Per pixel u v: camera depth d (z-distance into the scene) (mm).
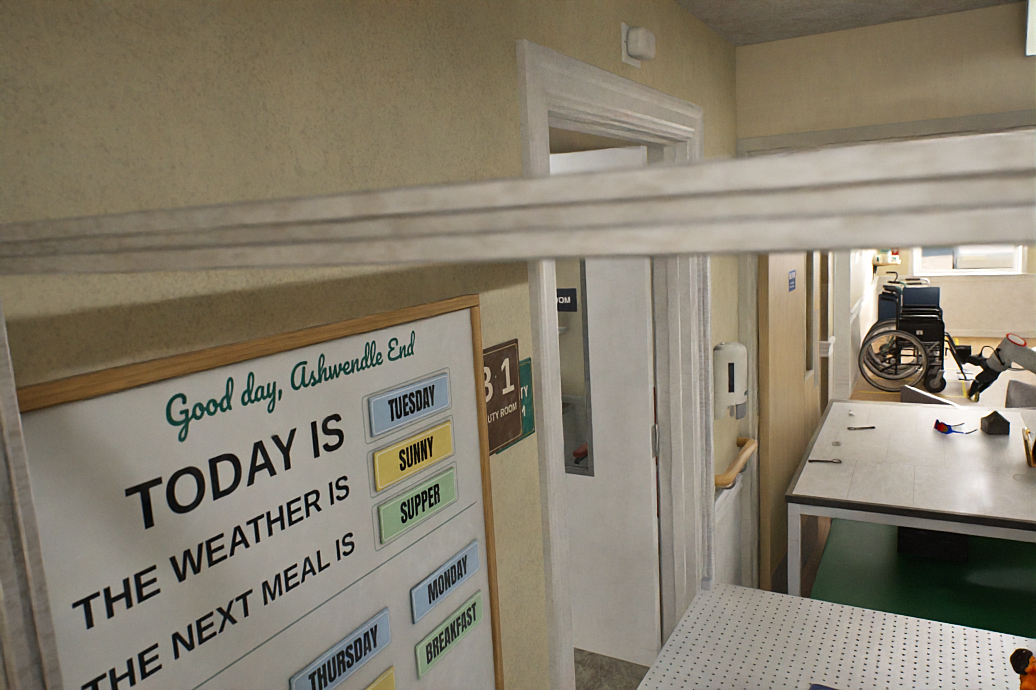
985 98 2547
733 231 236
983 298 9905
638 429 2552
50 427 662
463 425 1248
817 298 3926
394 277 1098
